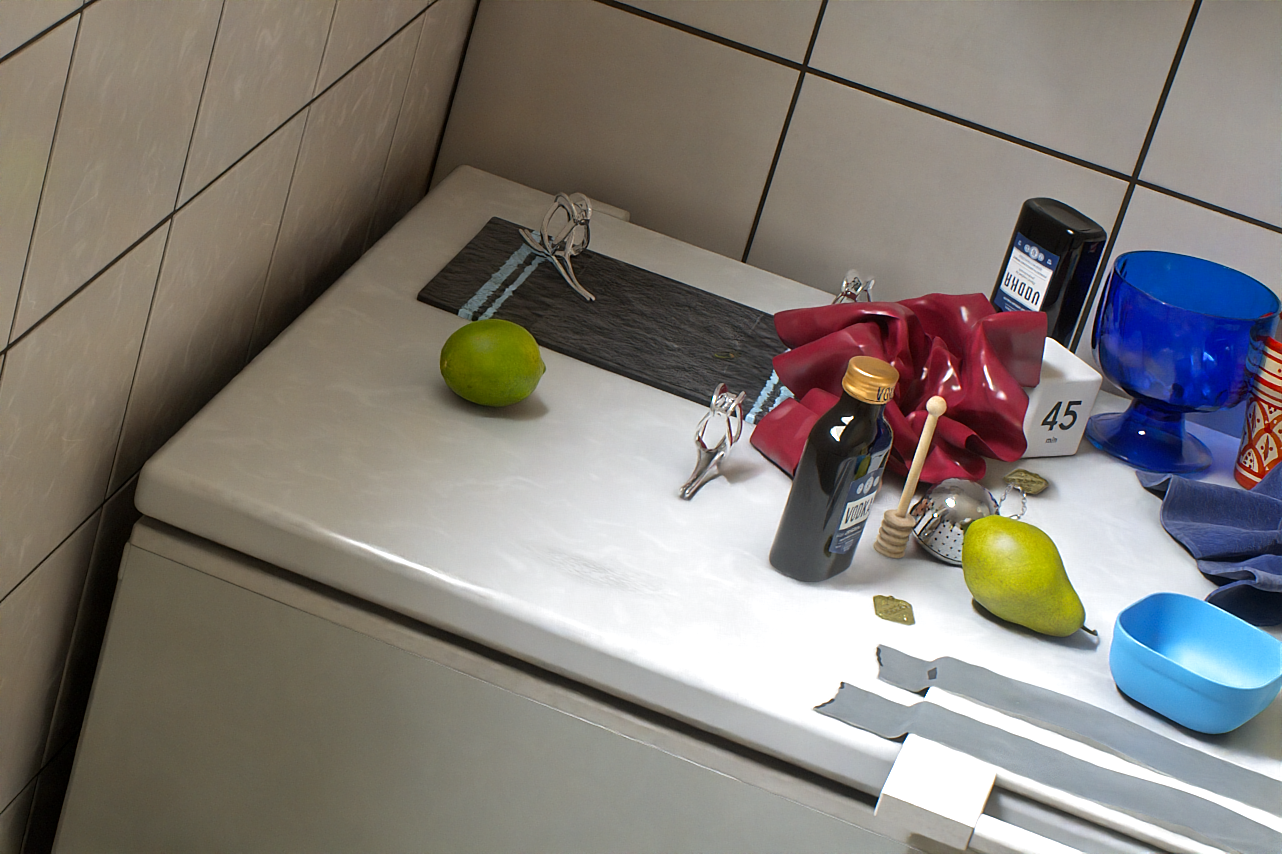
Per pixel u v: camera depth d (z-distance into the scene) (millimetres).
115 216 2160
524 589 2255
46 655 2359
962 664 2275
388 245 2678
